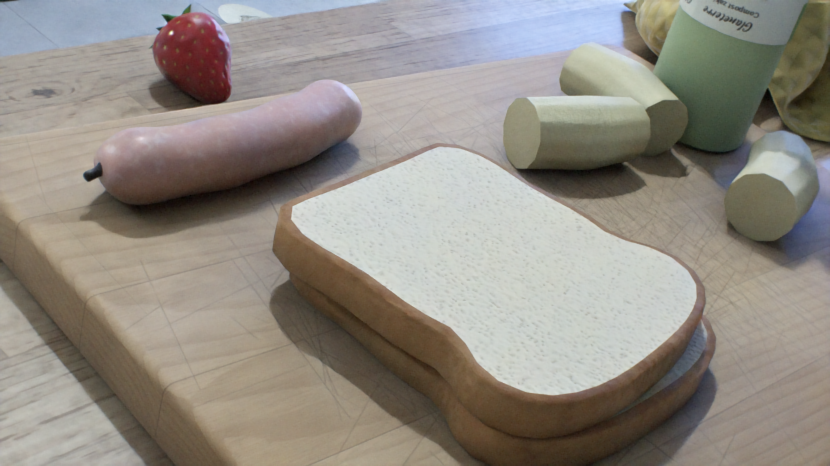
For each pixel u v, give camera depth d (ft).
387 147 1.513
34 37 8.289
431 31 2.077
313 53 1.878
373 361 1.136
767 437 1.188
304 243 1.126
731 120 1.716
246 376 1.073
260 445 1.003
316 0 10.139
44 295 1.177
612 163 1.595
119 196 1.224
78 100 1.570
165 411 1.044
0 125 1.470
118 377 1.097
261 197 1.337
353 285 1.106
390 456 1.030
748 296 1.417
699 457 1.134
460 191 1.282
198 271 1.190
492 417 1.022
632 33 2.324
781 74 2.040
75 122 1.520
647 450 1.124
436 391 1.097
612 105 1.561
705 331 1.246
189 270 1.188
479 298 1.116
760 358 1.308
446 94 1.694
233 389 1.054
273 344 1.121
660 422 1.154
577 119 1.517
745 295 1.417
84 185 1.270
